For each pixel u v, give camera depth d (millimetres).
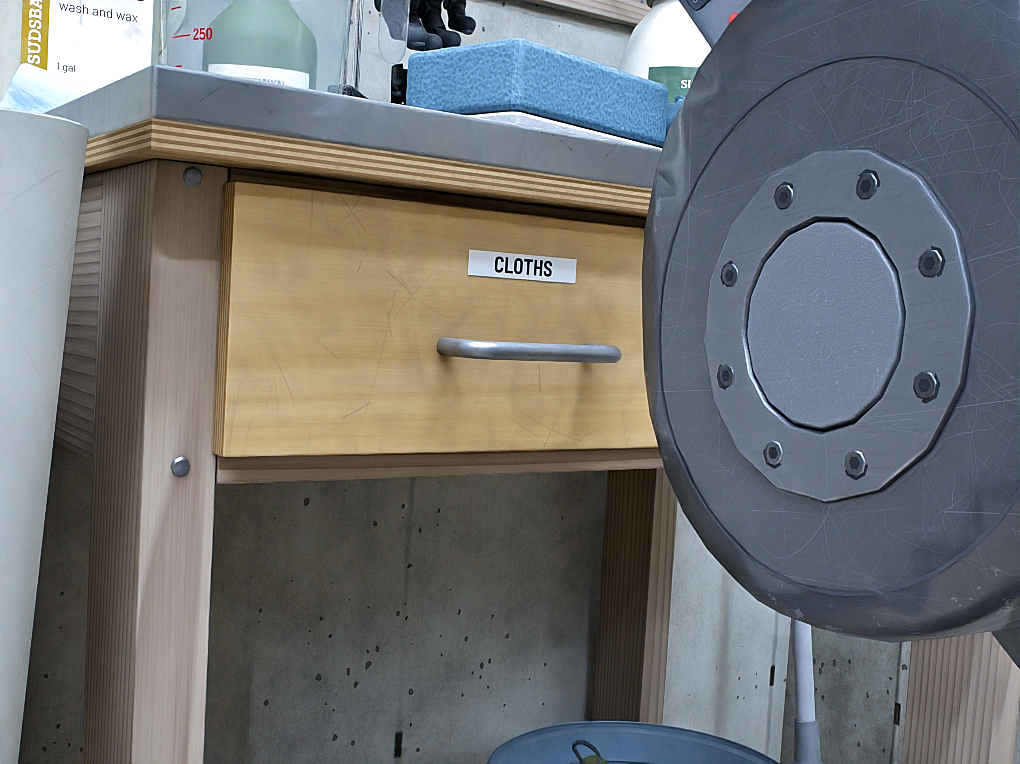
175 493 583
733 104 238
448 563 1347
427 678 1344
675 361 252
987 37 187
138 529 576
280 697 1241
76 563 1110
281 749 1247
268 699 1234
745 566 233
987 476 186
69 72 891
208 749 1200
